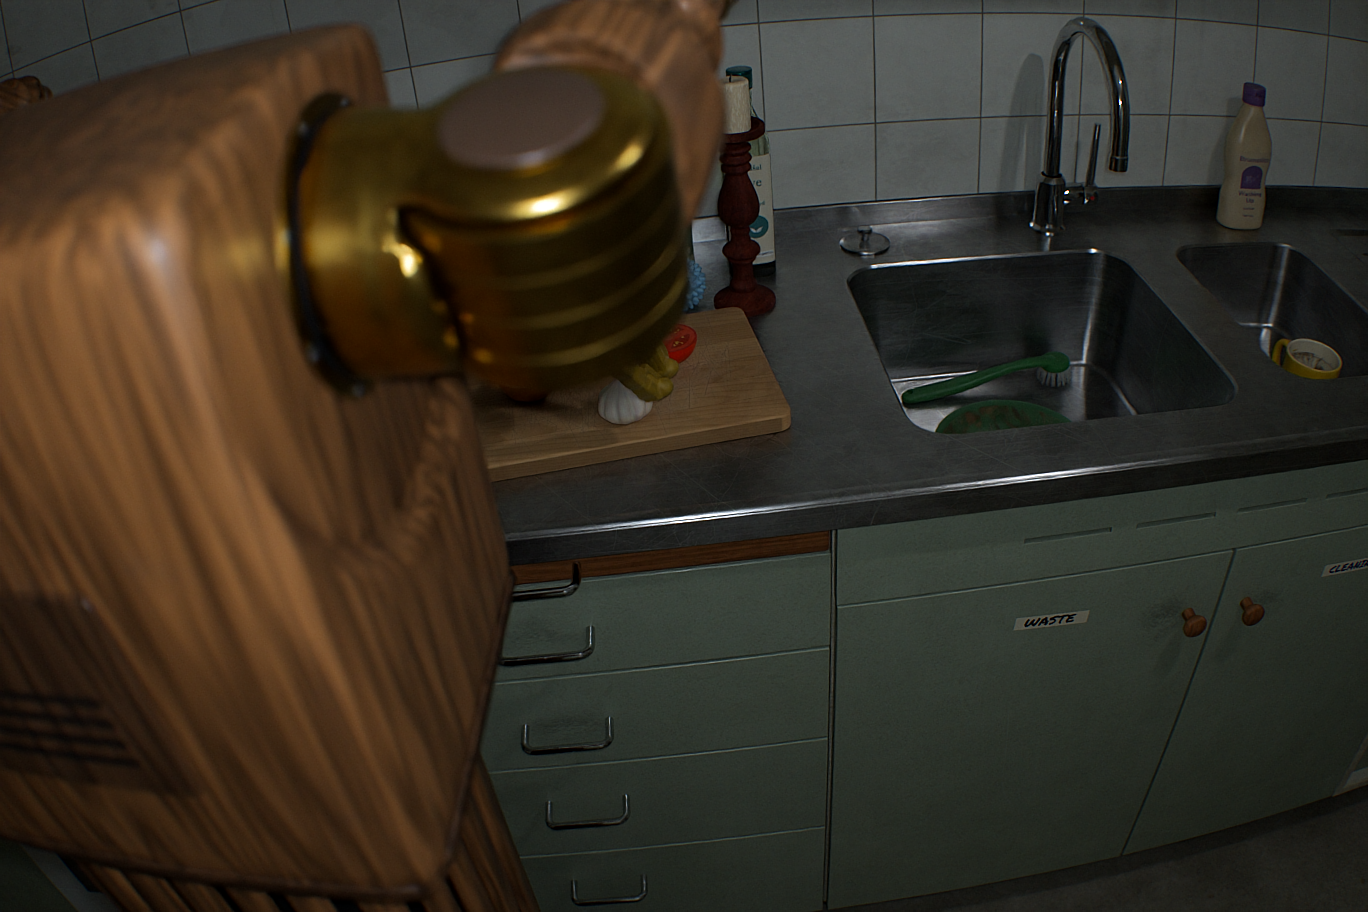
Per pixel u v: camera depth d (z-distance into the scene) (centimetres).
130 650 35.4
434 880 45.3
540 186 33.3
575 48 39.0
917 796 129.5
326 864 43.6
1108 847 143.5
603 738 117.8
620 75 37.3
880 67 129.5
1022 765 127.5
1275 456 96.4
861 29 126.2
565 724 115.9
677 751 120.0
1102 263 133.5
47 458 30.0
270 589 33.2
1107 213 142.2
